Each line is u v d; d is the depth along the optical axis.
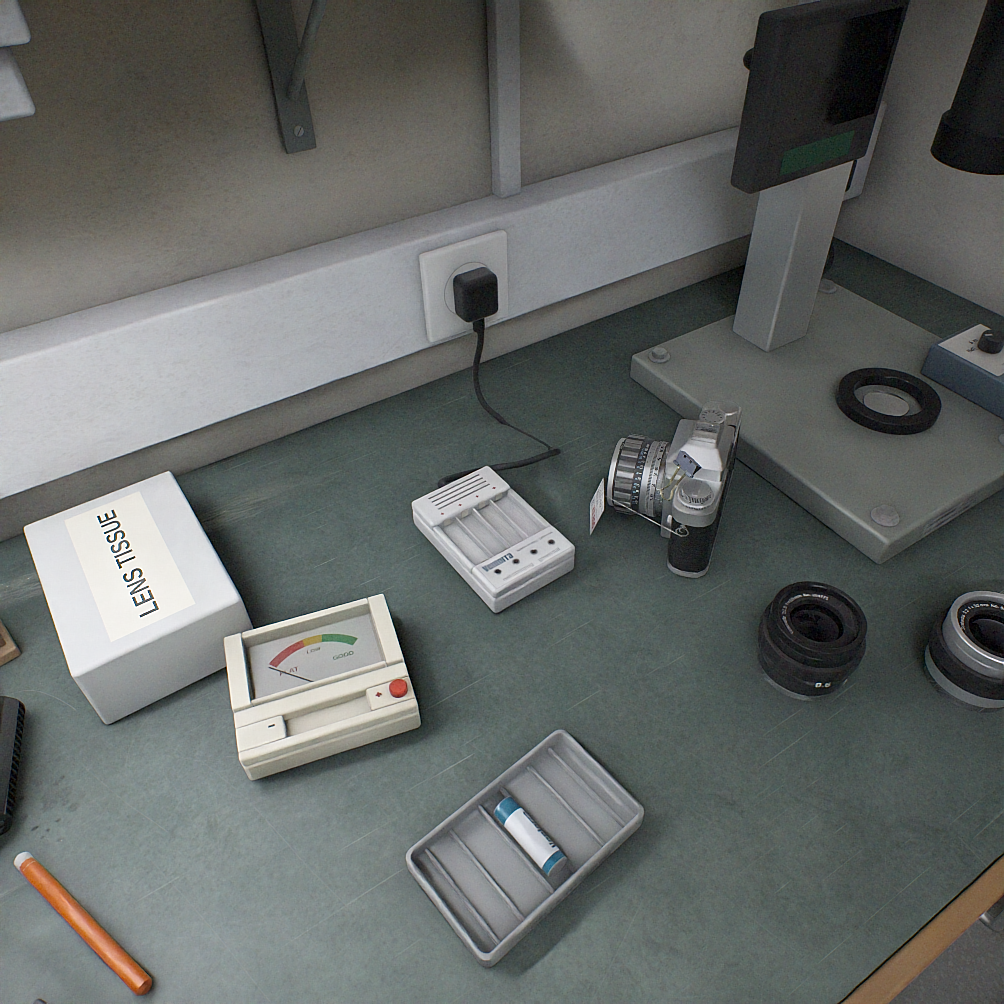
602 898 0.452
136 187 0.567
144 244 0.593
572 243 0.756
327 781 0.506
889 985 0.418
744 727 0.528
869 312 0.847
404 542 0.655
